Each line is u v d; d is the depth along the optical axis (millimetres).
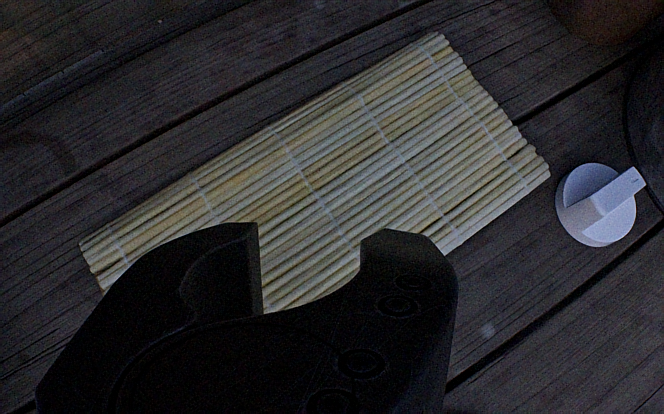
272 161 271
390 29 309
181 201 261
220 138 283
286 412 75
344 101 280
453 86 287
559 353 256
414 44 296
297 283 254
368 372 84
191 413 74
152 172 276
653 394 250
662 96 256
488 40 310
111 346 90
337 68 299
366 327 97
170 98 289
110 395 78
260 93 292
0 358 243
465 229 264
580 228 264
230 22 306
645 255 273
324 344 92
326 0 313
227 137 284
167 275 116
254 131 285
